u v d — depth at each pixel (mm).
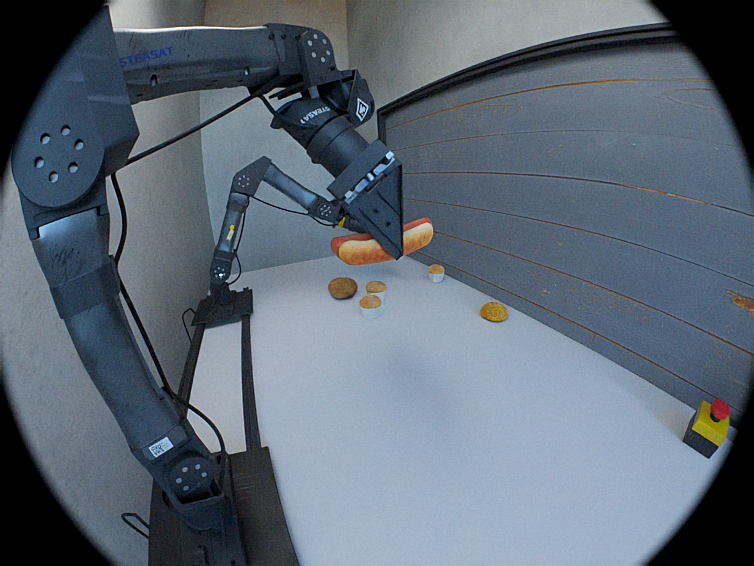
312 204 783
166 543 162
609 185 415
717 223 222
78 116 76
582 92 395
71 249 98
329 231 2006
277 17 1296
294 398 460
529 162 583
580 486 244
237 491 257
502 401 424
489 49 647
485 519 239
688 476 170
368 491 294
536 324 645
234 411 421
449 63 823
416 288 904
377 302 714
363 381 502
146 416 150
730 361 206
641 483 205
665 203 313
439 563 195
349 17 1435
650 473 211
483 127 683
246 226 1744
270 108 243
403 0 901
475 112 691
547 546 183
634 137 332
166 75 127
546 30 454
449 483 296
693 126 214
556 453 306
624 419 320
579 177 474
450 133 813
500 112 613
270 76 209
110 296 128
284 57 199
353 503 277
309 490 293
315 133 271
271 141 1628
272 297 884
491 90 613
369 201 284
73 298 103
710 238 240
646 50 228
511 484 278
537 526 212
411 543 223
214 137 1459
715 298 241
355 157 275
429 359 555
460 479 300
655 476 203
